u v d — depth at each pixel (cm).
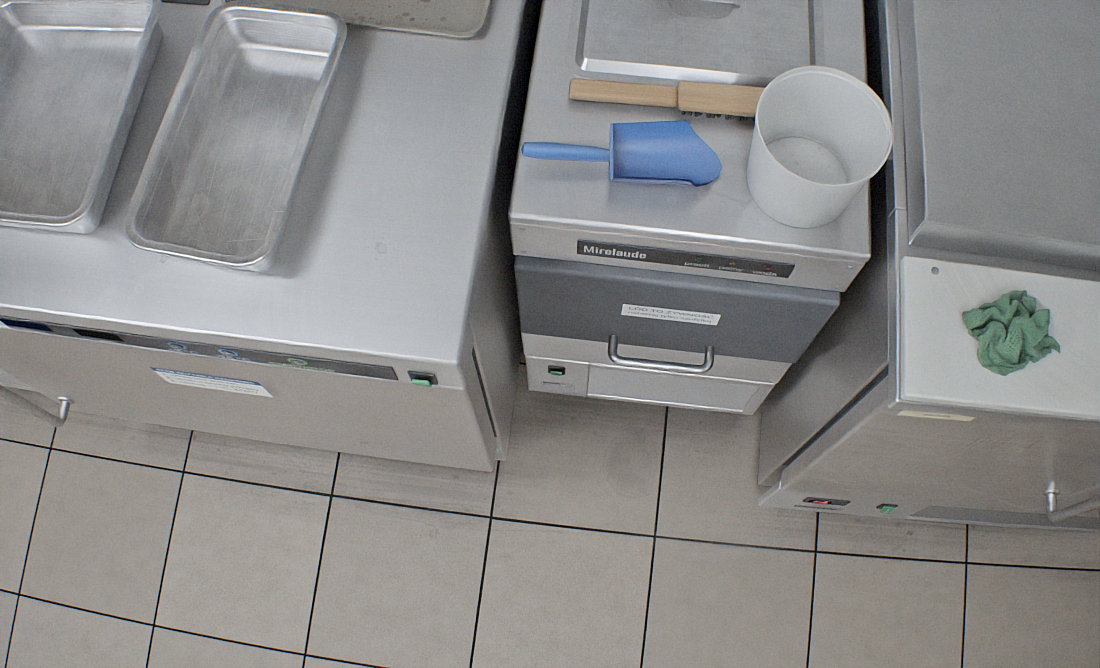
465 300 101.4
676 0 122.0
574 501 181.6
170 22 114.5
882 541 178.5
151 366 117.9
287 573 176.6
